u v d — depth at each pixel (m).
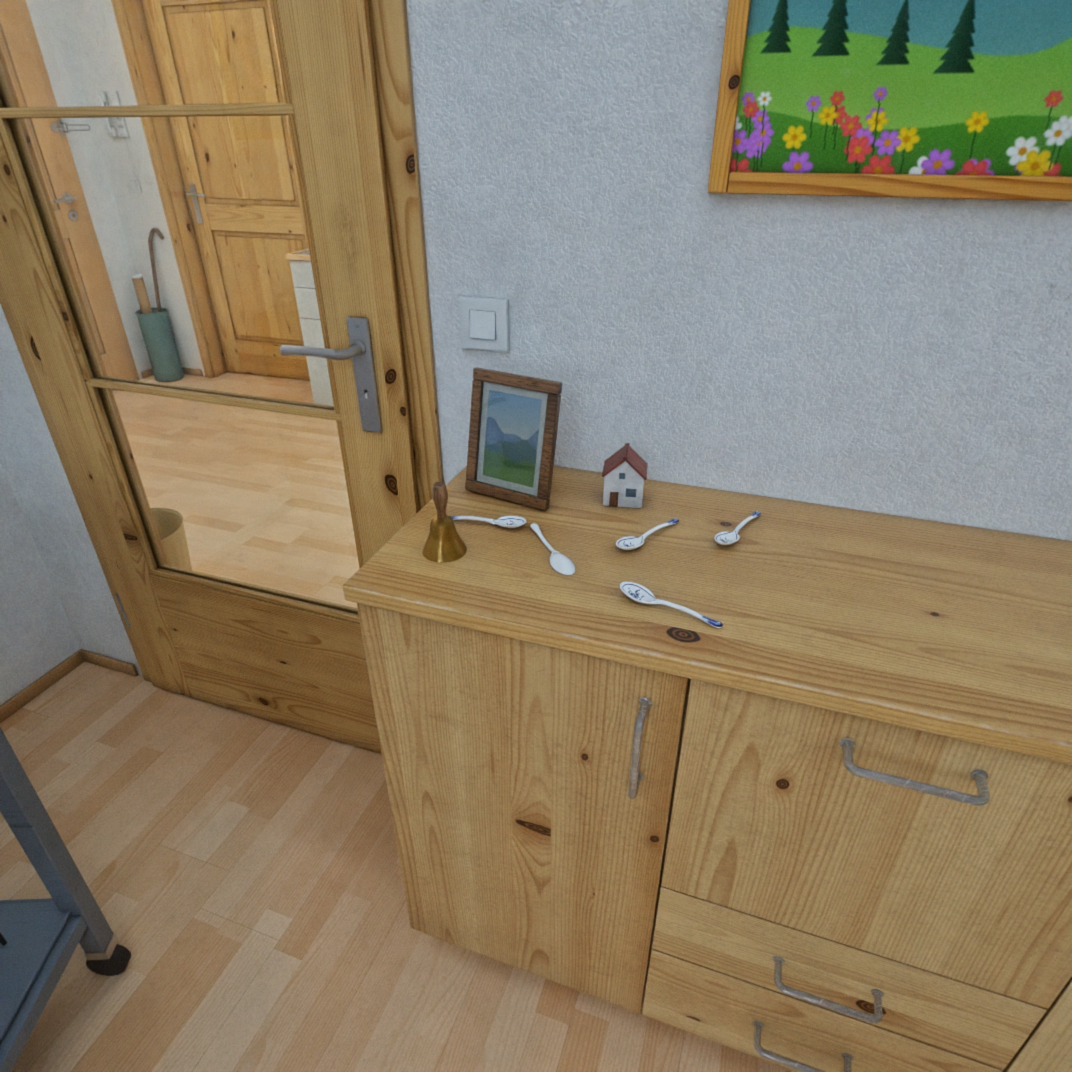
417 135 1.024
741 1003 1.057
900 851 0.807
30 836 1.087
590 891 1.050
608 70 0.903
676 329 1.032
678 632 0.809
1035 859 0.748
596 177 0.969
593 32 0.888
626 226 0.986
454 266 1.101
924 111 0.803
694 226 0.957
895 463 1.018
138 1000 1.267
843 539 0.988
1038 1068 0.904
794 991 0.937
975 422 0.955
